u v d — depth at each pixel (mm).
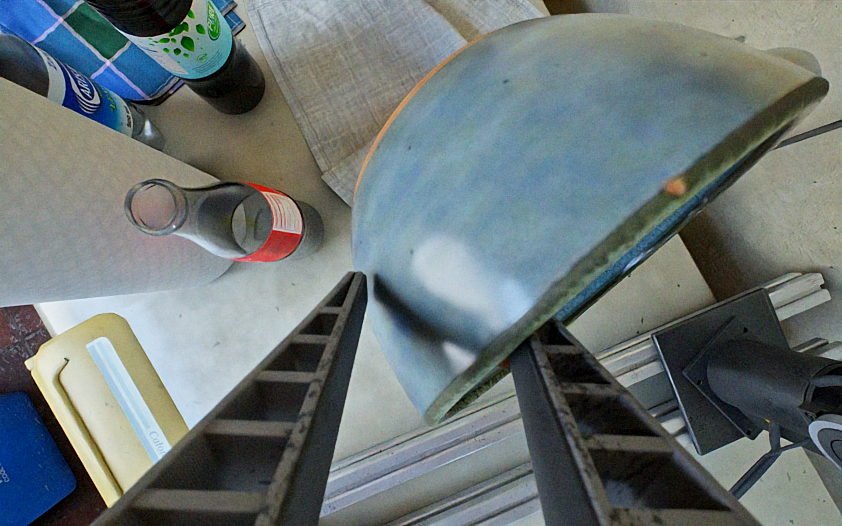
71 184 173
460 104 80
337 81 365
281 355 66
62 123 180
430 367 81
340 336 71
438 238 75
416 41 362
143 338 350
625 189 58
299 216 272
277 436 50
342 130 364
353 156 339
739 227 450
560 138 65
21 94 168
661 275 380
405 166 86
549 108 68
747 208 427
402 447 331
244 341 354
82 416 340
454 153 76
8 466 1034
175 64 263
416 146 85
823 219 361
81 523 1180
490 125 73
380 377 360
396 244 85
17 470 1048
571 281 59
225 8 361
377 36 364
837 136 316
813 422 237
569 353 68
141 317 350
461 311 72
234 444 52
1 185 144
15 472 1041
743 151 57
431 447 330
